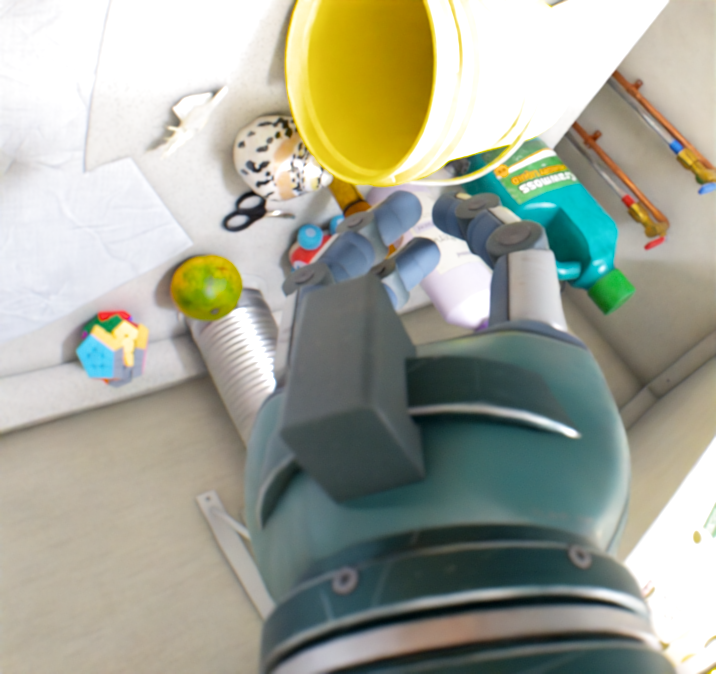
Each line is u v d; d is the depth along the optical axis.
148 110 0.365
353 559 0.058
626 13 0.752
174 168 0.423
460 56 0.343
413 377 0.081
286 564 0.065
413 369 0.083
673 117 1.062
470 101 0.367
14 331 0.380
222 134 0.439
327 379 0.066
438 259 0.190
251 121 0.454
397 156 0.438
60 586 0.320
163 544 0.420
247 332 0.558
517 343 0.100
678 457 0.428
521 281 0.135
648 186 1.098
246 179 0.454
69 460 0.411
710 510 0.547
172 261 0.498
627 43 0.838
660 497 0.346
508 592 0.053
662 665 0.054
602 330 1.171
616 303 0.718
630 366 1.139
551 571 0.058
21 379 0.415
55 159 0.321
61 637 0.288
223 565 0.445
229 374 0.527
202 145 0.430
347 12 0.428
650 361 1.114
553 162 0.825
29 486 0.363
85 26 0.280
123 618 0.340
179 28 0.339
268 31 0.400
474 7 0.375
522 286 0.133
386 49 0.486
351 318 0.077
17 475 0.361
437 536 0.061
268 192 0.459
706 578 0.327
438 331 0.911
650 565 0.274
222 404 0.584
